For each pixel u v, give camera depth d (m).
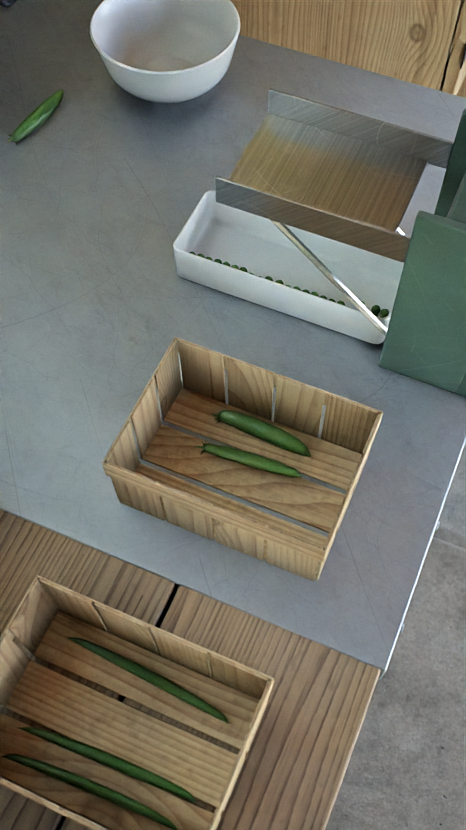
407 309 0.639
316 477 0.665
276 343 0.729
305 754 0.566
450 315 0.624
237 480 0.663
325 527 0.644
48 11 0.952
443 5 1.170
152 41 0.901
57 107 0.874
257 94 0.885
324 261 0.772
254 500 0.655
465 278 0.586
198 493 0.658
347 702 0.583
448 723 1.415
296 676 0.592
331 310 0.710
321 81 0.895
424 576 1.540
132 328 0.737
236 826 0.545
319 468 0.669
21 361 0.719
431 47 1.231
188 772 0.558
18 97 0.882
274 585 0.623
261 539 0.595
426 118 0.868
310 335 0.734
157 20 0.897
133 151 0.843
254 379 0.647
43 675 0.589
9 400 0.700
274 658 0.598
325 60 0.912
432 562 1.554
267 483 0.662
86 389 0.706
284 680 0.590
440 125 0.863
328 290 0.756
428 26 1.205
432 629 1.492
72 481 0.664
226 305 0.749
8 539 0.641
